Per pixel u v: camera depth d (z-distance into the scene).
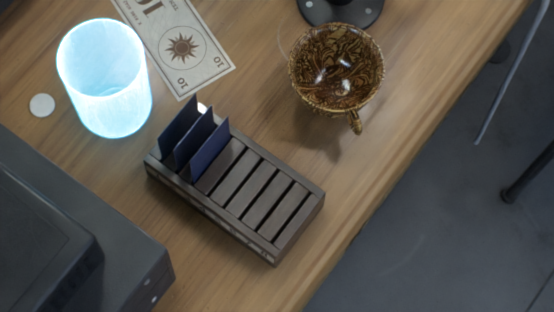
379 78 1.041
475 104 2.261
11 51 1.108
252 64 1.109
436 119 1.105
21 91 1.094
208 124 1.021
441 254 2.154
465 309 2.119
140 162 1.072
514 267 2.148
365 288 2.129
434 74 1.109
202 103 1.094
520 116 2.254
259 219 1.013
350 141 1.083
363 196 1.065
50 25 1.119
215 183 1.025
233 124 1.087
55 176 0.952
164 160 1.037
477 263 2.150
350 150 1.080
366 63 1.076
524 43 1.244
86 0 1.129
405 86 1.104
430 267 2.145
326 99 1.084
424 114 1.095
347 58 1.089
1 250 0.864
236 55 1.112
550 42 2.311
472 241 2.164
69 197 0.946
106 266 0.926
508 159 2.223
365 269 2.141
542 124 2.249
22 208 0.876
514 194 2.151
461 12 1.133
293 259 1.043
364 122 1.090
